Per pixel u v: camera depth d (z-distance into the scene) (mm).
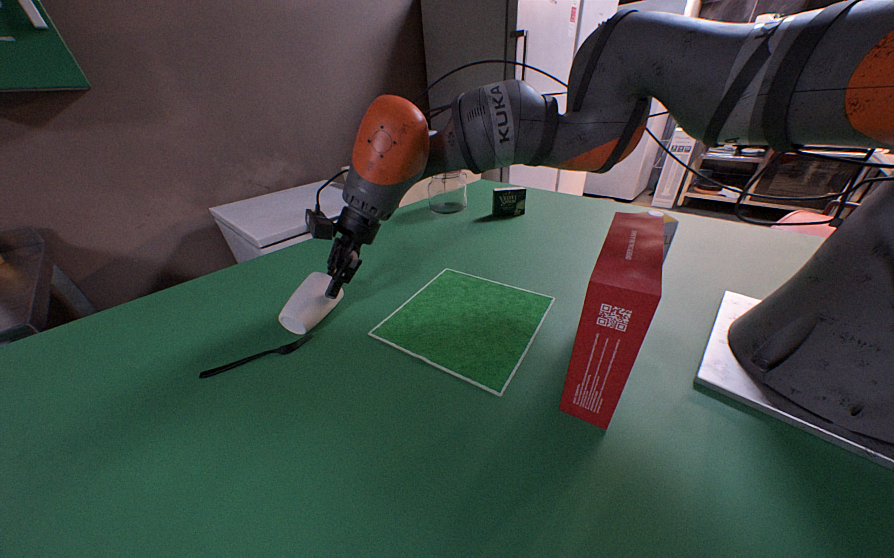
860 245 337
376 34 1638
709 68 368
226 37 1209
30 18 801
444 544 294
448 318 583
